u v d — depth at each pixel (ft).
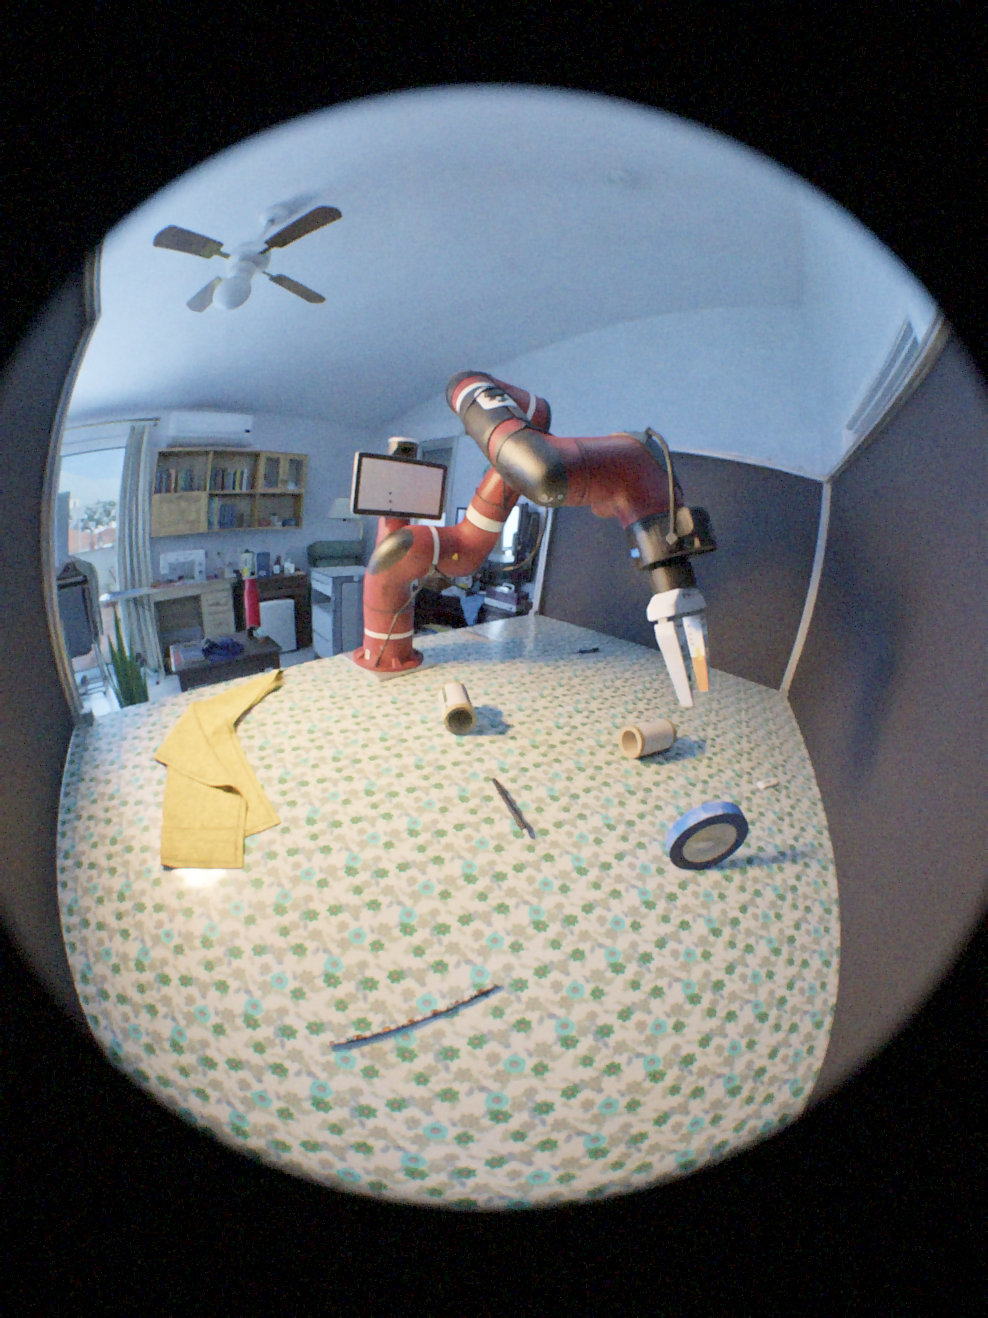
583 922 1.003
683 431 5.300
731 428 4.678
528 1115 0.278
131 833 0.816
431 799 1.600
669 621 1.086
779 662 3.574
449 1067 0.445
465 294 4.472
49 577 0.847
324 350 5.565
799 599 3.266
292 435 8.613
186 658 3.887
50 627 0.916
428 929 0.936
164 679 6.567
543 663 3.640
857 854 0.830
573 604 5.452
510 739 2.210
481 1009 0.659
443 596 8.083
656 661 4.191
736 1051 0.325
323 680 2.629
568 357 6.237
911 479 0.787
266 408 7.363
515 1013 0.649
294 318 4.103
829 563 2.626
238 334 3.860
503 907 1.064
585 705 2.798
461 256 3.342
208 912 0.708
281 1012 0.483
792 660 3.379
